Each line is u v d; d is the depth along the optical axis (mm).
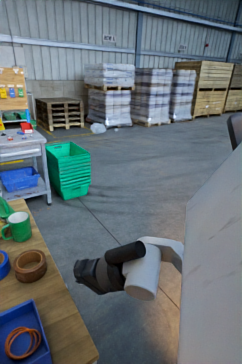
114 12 6791
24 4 5580
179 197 2827
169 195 2868
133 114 7192
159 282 1658
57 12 5996
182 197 2829
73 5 6135
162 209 2565
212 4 8659
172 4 7733
